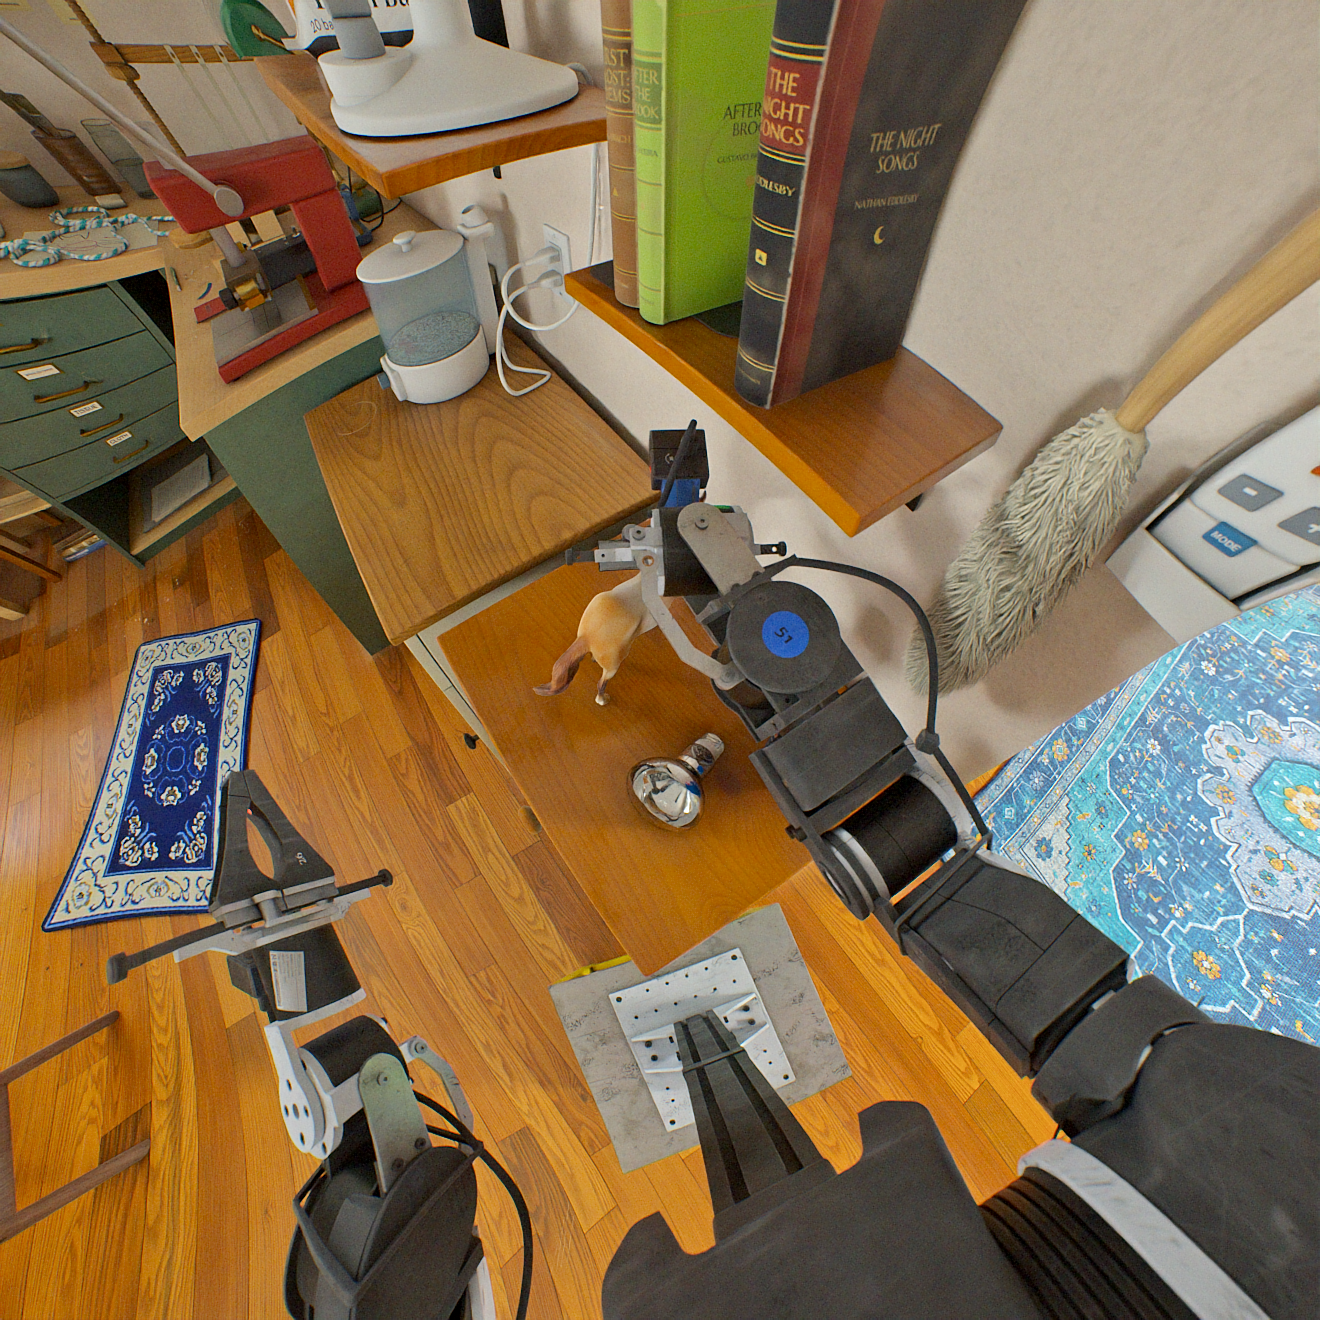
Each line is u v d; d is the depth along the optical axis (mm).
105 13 1209
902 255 255
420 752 1400
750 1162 228
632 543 346
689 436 387
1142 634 278
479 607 720
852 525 277
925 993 1083
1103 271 206
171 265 1063
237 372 761
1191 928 1095
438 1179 231
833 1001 1096
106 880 1176
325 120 364
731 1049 462
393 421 833
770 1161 222
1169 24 168
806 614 315
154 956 213
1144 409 188
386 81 315
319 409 865
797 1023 705
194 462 1816
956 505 383
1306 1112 129
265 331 760
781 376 290
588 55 399
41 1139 954
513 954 1167
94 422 1297
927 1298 118
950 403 315
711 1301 137
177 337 883
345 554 1212
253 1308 839
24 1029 1038
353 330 826
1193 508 204
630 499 741
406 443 806
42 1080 996
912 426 302
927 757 574
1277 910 1115
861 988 1105
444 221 988
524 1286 226
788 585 320
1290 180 163
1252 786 1263
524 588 678
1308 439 168
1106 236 199
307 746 1400
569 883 1252
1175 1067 141
